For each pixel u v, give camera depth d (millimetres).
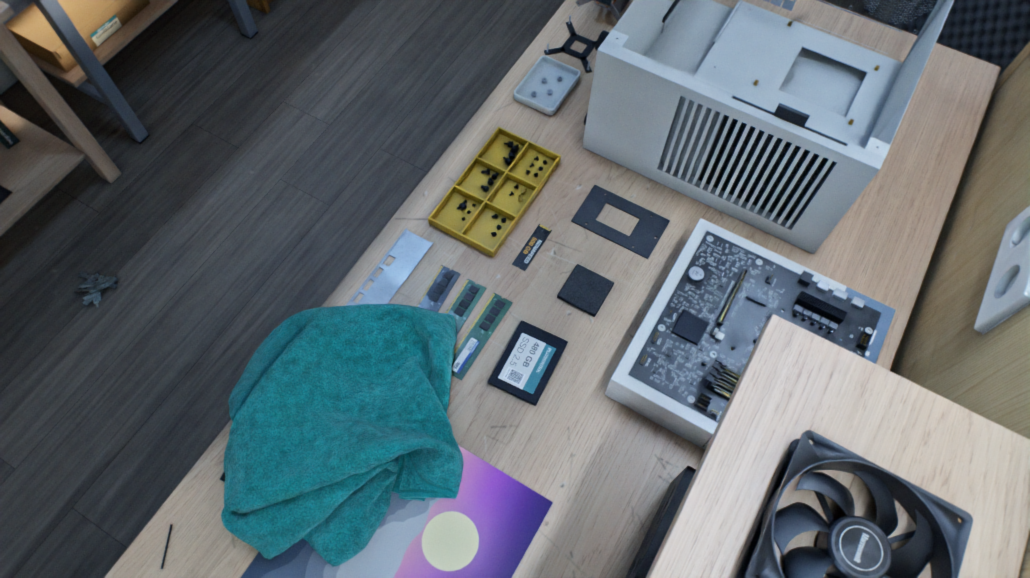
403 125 2245
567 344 948
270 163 2173
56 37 2049
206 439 1778
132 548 826
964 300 839
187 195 2117
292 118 2255
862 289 989
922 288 1019
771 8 1244
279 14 2468
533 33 2434
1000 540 491
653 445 886
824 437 498
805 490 506
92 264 2007
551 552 827
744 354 876
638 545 831
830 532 470
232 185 2135
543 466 873
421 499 843
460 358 935
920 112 1137
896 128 872
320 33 2427
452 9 2485
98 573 1633
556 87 1152
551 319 965
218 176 2149
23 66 1728
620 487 862
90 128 2231
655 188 1065
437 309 969
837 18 1233
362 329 927
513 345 939
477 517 842
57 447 1767
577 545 830
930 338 884
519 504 850
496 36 2426
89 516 1691
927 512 479
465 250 1014
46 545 1660
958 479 510
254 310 1944
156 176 2148
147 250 2029
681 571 481
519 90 1145
